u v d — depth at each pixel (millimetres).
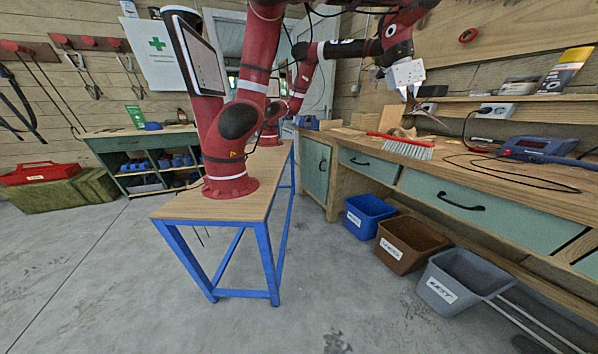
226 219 512
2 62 1408
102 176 1763
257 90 633
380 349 715
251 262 1112
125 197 1913
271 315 835
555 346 715
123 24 1380
